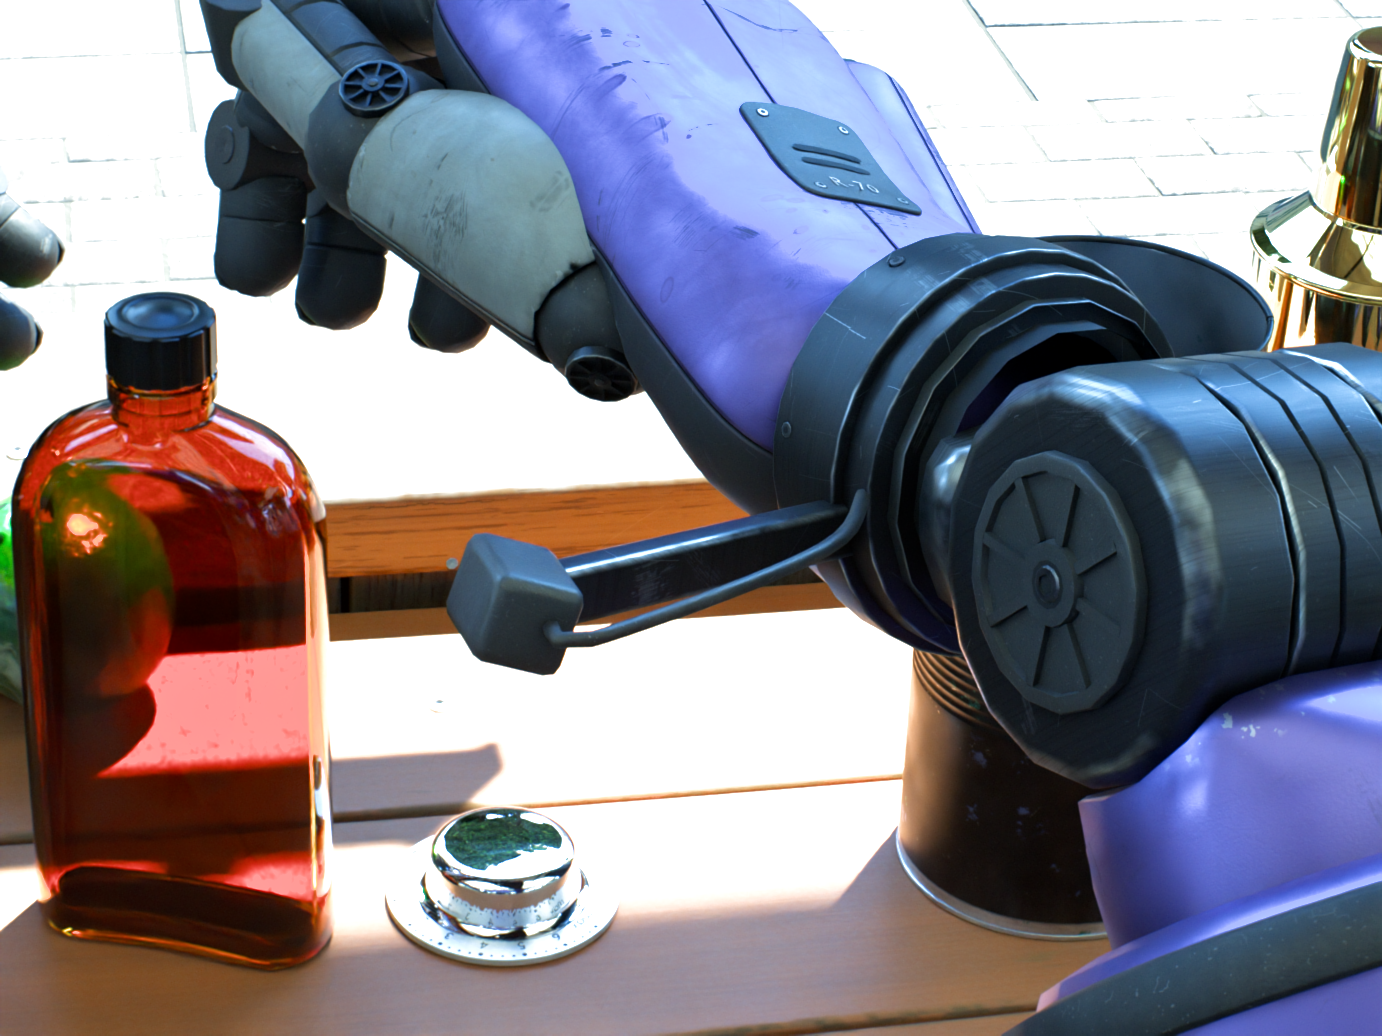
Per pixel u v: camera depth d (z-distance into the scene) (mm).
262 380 1262
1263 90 4241
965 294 707
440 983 1024
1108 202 3904
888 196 782
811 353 721
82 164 3806
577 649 1203
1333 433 652
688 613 633
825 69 832
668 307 743
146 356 939
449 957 1035
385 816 1105
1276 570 630
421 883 1064
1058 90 4195
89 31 4159
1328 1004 581
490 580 618
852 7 4401
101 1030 990
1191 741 626
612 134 769
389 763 1129
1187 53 4335
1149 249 1069
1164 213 3885
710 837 1105
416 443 1227
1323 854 614
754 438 729
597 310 764
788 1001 1029
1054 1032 616
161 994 1008
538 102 783
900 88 877
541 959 1036
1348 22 4475
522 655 619
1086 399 644
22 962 1016
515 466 1217
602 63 783
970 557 674
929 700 1059
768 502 741
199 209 3721
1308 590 635
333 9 833
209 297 3531
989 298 705
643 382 756
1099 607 640
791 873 1090
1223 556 623
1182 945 603
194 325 945
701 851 1097
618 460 1226
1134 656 634
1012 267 717
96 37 4143
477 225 775
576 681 1184
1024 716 663
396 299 1330
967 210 835
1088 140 4062
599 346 765
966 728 1047
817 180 771
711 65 800
